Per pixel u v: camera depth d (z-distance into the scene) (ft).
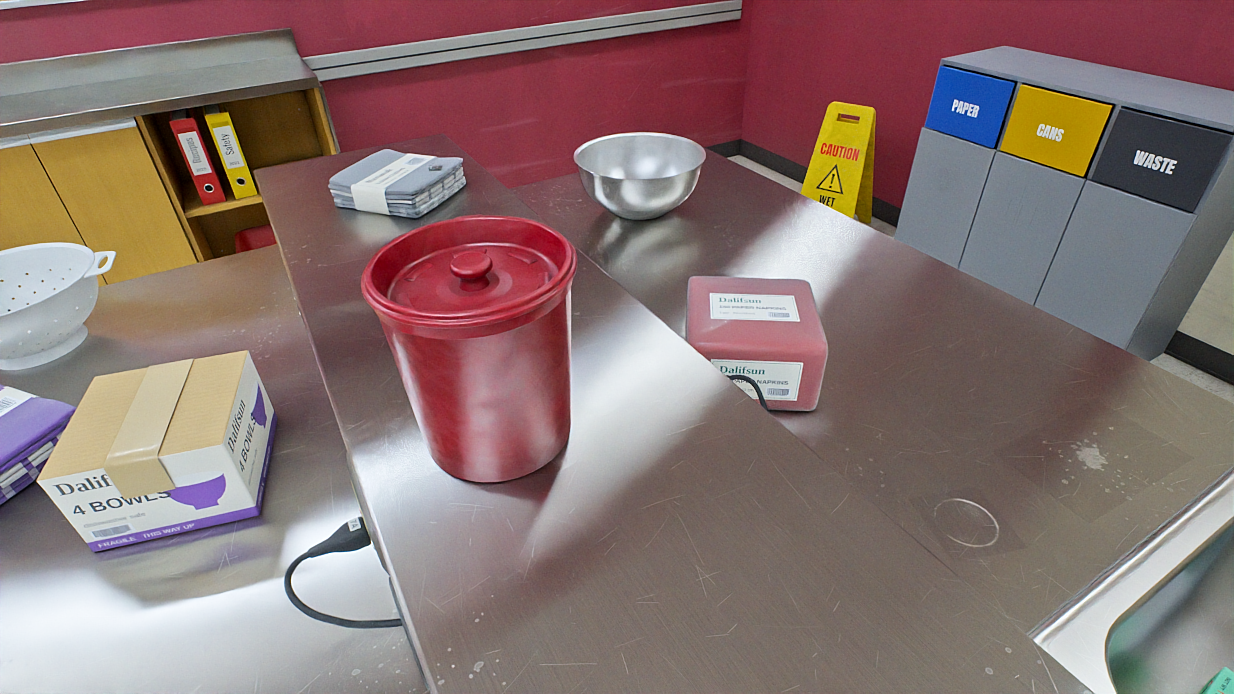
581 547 1.639
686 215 4.304
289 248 3.015
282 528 2.307
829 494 1.756
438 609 1.509
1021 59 7.683
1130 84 6.744
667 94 11.976
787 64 11.649
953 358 2.998
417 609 1.511
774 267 3.718
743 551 1.617
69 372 3.084
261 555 2.216
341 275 2.796
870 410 2.728
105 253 3.266
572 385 2.157
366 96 9.434
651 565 1.591
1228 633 2.498
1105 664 1.833
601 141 4.466
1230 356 7.237
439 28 9.468
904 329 3.194
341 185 3.313
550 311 1.577
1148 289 6.579
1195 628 2.511
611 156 4.549
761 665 1.384
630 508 1.736
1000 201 7.650
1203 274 7.057
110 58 7.717
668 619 1.475
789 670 1.373
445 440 1.736
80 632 1.997
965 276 3.586
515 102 10.604
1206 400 2.720
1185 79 6.833
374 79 9.374
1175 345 7.684
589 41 10.715
